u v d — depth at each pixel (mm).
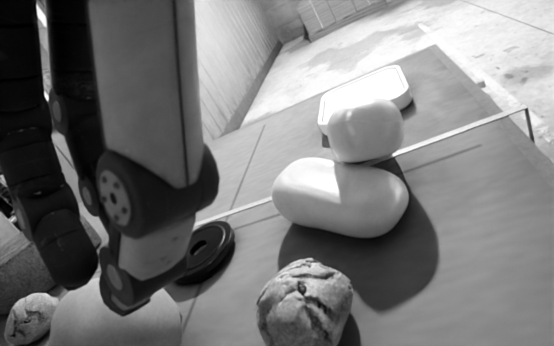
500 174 191
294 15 6058
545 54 1782
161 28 86
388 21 4063
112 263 123
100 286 142
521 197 171
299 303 147
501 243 157
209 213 337
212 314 218
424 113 289
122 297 127
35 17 129
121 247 113
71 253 136
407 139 271
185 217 115
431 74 344
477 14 2810
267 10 6078
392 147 205
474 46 2319
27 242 369
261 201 305
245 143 447
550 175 172
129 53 85
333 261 205
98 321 162
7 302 362
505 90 1704
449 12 3225
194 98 99
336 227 205
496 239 160
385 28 3858
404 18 3830
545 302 126
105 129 94
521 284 136
